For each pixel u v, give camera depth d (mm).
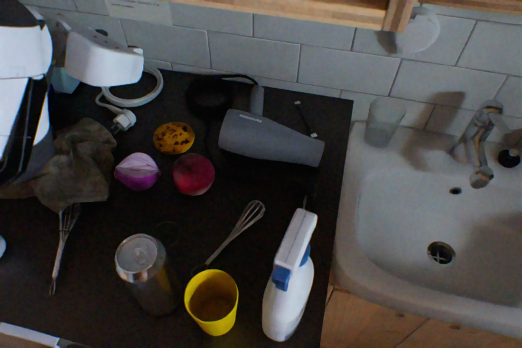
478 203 893
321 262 679
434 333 952
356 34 780
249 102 846
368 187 888
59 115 884
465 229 919
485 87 804
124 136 847
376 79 852
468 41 737
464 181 856
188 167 711
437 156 882
